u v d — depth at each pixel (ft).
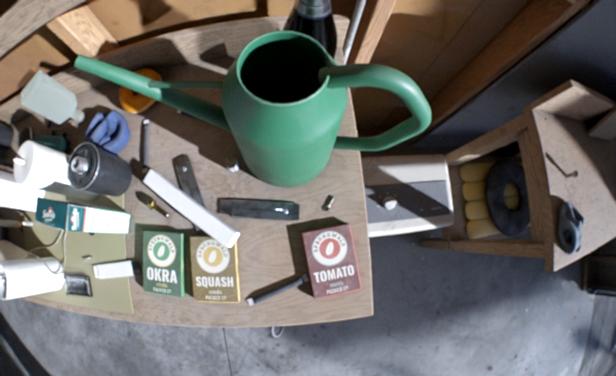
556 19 0.964
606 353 3.850
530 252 1.806
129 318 1.411
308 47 0.957
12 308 3.832
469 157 2.974
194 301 1.444
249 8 1.596
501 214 3.225
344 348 4.078
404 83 0.705
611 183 1.565
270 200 1.525
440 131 3.607
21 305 3.874
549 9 0.983
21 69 1.325
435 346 4.087
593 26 0.765
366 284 1.479
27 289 1.020
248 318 1.441
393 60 2.367
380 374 4.015
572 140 1.589
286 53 1.032
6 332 3.693
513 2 1.227
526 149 1.883
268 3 1.567
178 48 1.448
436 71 2.519
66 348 3.836
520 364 3.991
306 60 1.061
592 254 4.351
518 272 4.277
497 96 2.328
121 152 1.542
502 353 4.045
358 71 0.713
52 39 1.227
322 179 1.546
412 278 4.246
